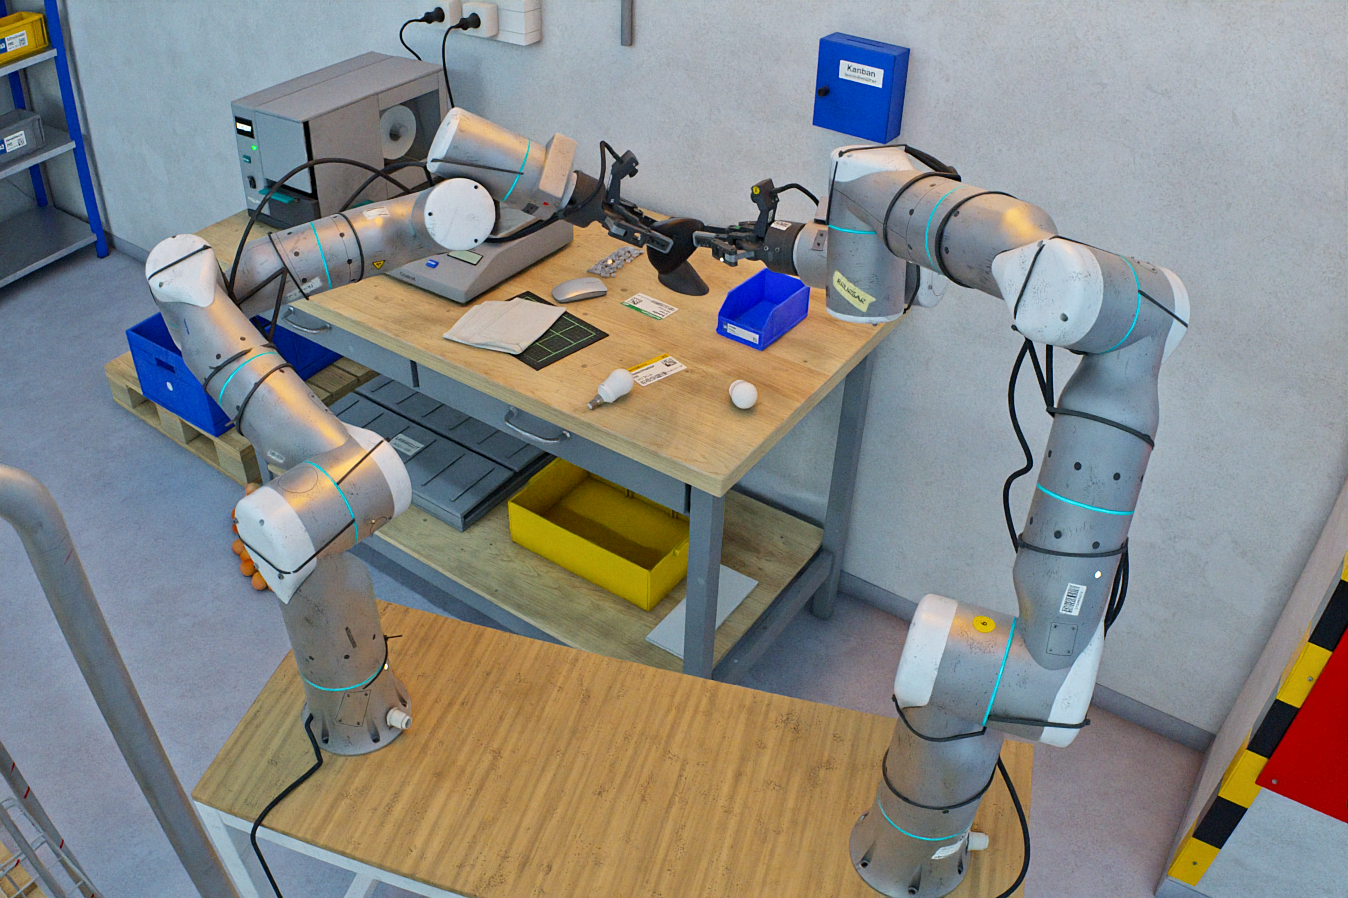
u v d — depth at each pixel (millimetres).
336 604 1274
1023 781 1409
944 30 1898
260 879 1481
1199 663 2233
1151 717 2379
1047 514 1018
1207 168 1736
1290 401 1841
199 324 1315
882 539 2609
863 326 2084
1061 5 1746
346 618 1296
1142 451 982
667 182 2452
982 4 1829
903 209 1160
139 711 518
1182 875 1952
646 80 2341
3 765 1180
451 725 1468
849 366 2005
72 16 3650
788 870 1298
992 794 1392
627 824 1349
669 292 2168
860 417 2327
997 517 2377
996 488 2341
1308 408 1824
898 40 1961
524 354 1960
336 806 1345
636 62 2331
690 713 1503
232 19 3077
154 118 3616
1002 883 1278
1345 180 1593
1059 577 1010
